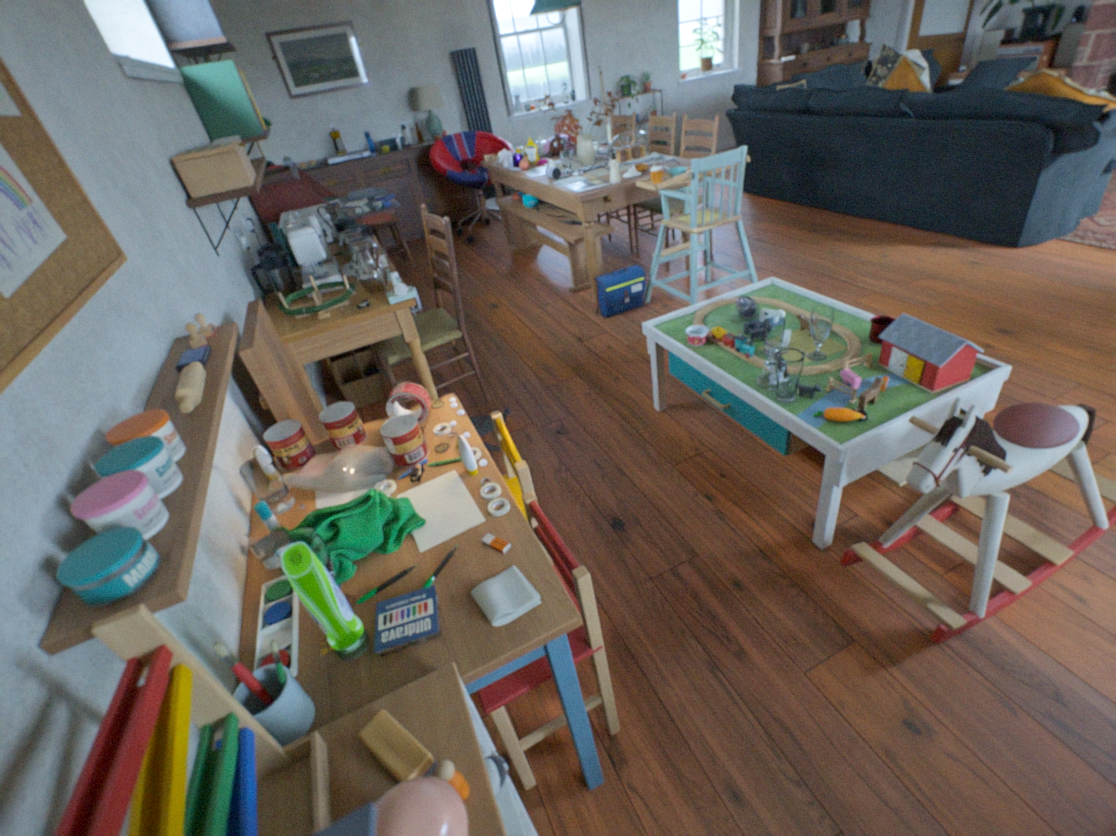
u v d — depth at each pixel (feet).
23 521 1.973
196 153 5.935
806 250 13.148
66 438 2.396
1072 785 3.929
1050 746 4.143
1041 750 4.130
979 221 11.905
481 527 3.759
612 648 5.323
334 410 4.750
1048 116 9.861
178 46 8.533
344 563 3.534
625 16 20.241
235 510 4.001
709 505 6.705
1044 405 4.762
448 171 16.358
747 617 5.389
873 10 24.040
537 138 20.937
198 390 3.107
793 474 6.938
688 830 4.036
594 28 19.977
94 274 3.154
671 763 4.419
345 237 7.713
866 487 6.578
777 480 6.891
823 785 4.146
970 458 4.239
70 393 2.552
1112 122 10.503
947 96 11.308
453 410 5.083
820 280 11.626
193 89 8.784
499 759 2.992
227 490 3.997
